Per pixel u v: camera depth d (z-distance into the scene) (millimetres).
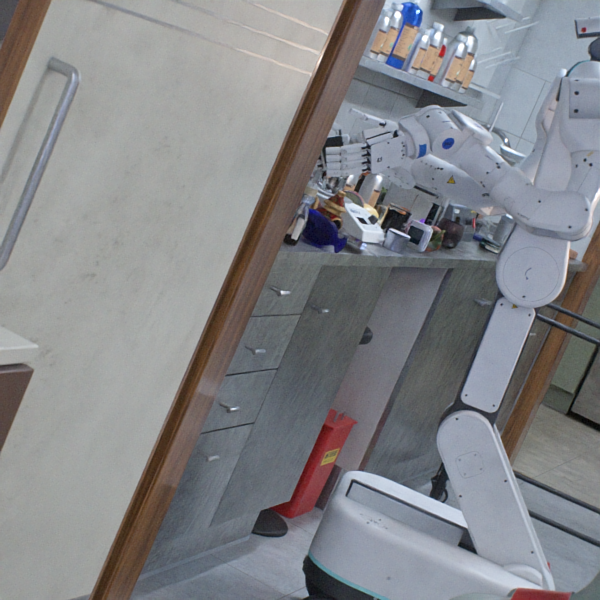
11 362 2209
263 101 3044
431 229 4706
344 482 4178
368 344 5243
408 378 5239
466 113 6666
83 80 2526
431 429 5810
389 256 4367
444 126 3687
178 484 3486
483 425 3995
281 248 3693
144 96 2692
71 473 3035
